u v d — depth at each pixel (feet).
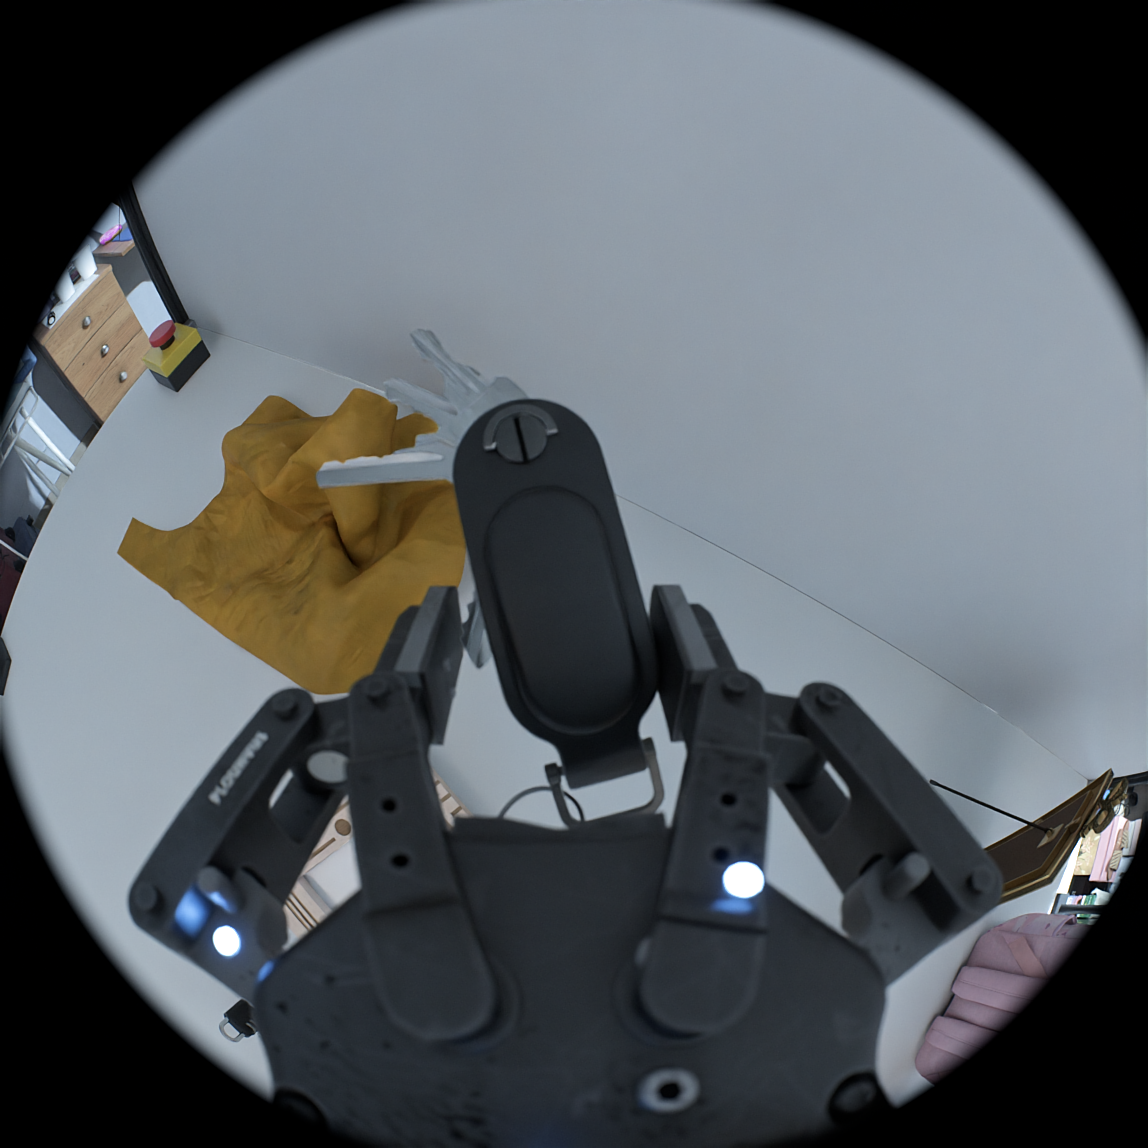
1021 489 0.641
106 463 1.117
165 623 1.020
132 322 2.711
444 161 0.581
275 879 0.188
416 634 0.322
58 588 0.922
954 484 0.750
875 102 0.254
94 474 1.090
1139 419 0.318
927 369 0.590
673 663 0.333
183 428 1.229
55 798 0.673
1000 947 0.874
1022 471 0.610
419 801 0.181
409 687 0.292
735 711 0.260
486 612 0.364
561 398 1.111
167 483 1.154
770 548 1.276
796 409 0.828
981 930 1.054
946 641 1.206
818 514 1.059
